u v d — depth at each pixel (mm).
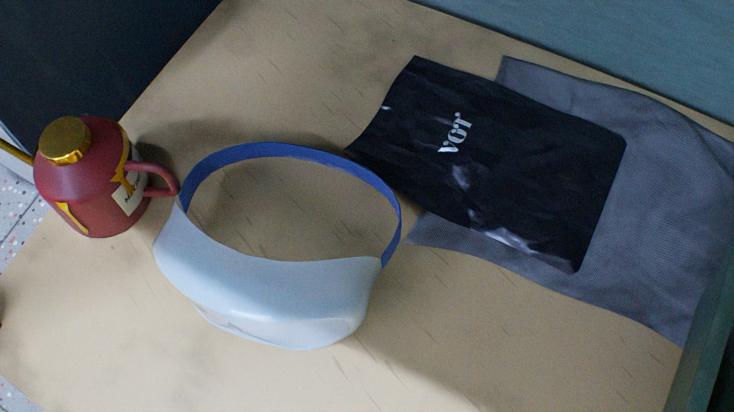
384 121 526
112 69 578
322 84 551
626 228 469
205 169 483
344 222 485
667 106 521
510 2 568
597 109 523
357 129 526
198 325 451
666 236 463
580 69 546
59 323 456
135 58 602
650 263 454
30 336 451
